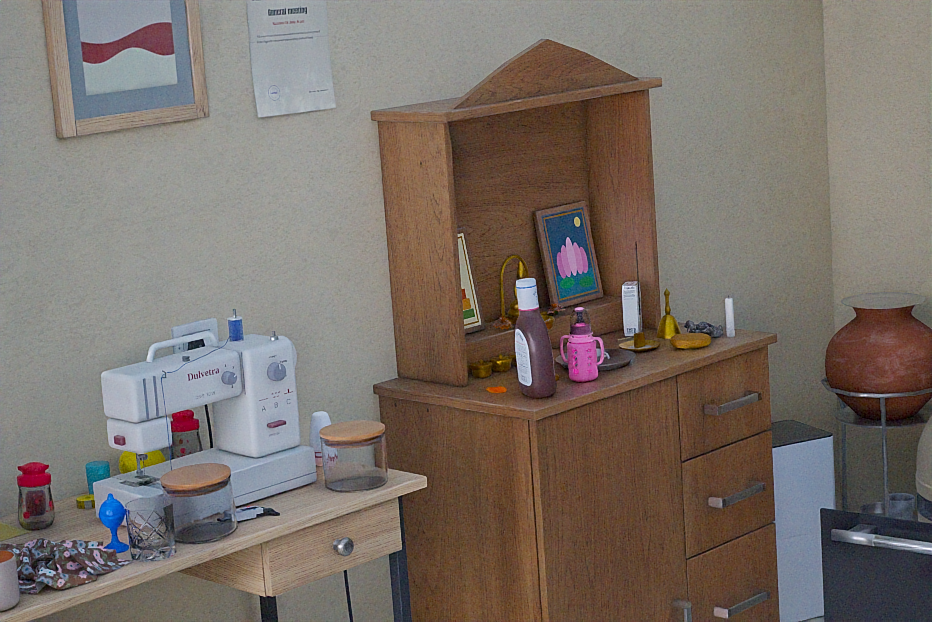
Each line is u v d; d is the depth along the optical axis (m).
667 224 4.987
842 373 4.999
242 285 4.044
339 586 4.301
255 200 4.050
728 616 4.459
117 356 3.841
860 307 4.977
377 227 4.293
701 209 5.078
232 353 3.636
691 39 4.993
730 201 5.160
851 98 5.364
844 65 5.360
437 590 4.311
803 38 5.326
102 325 3.811
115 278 3.823
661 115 4.935
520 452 4.054
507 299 4.577
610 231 4.716
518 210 4.578
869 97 5.323
